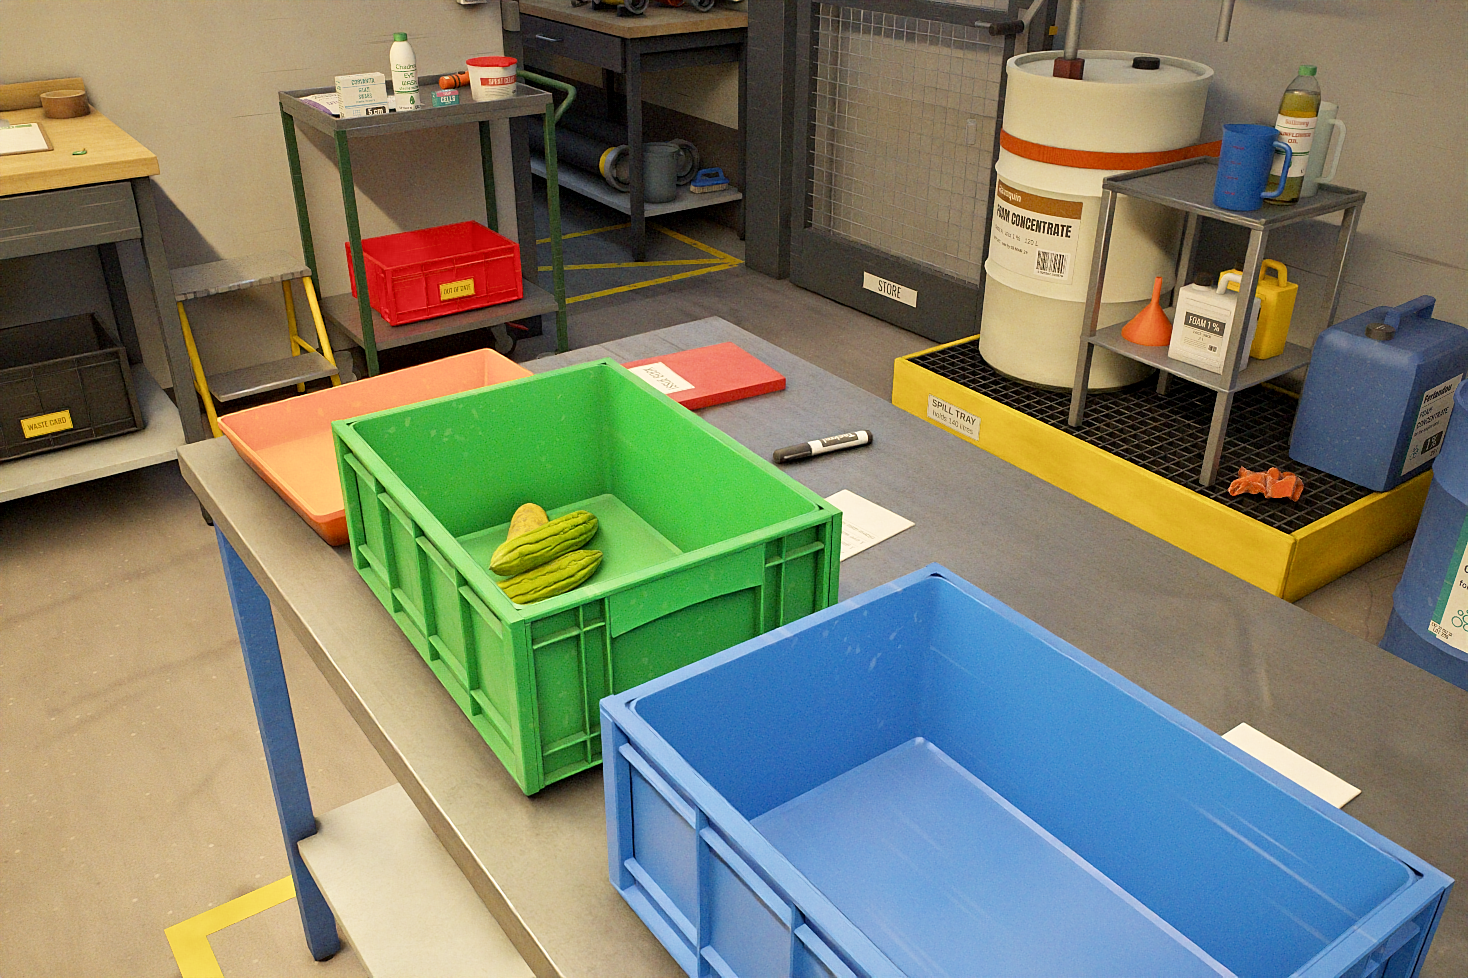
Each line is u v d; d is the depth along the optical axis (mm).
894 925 841
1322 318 2888
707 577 972
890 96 4310
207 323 3549
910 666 965
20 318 3264
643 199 4792
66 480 2823
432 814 977
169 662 2568
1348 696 1087
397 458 1211
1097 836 872
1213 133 3347
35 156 2630
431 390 1617
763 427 1563
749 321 4329
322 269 3683
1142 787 823
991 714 930
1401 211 2998
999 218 3278
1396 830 942
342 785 2243
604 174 5016
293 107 3274
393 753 1027
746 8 4823
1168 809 810
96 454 2915
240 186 3455
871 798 951
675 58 4677
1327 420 2874
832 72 4491
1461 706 1075
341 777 2262
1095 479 3045
